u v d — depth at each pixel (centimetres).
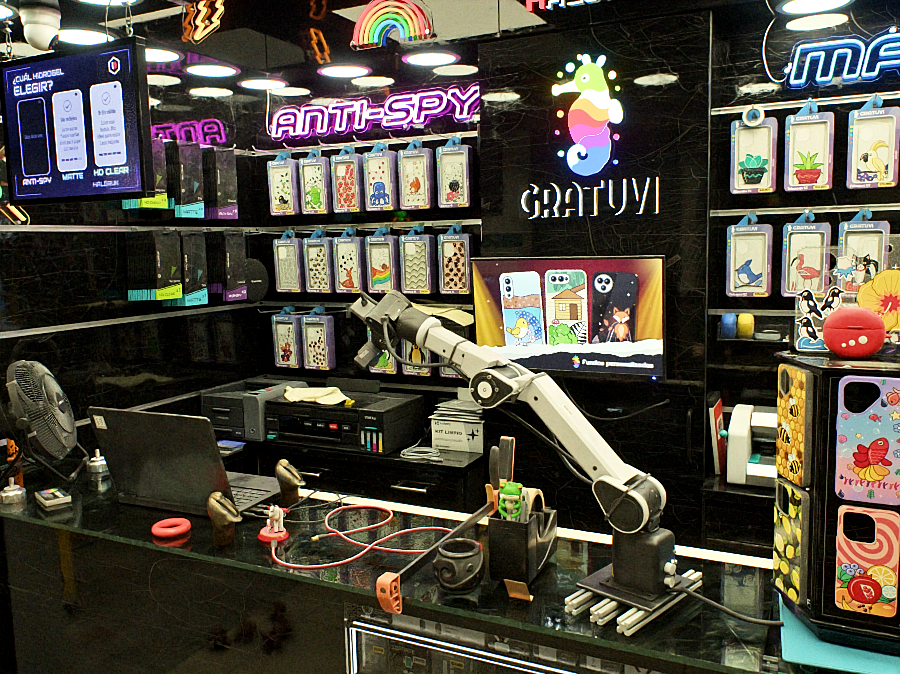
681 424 212.6
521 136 223.7
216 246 266.9
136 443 156.6
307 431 260.9
